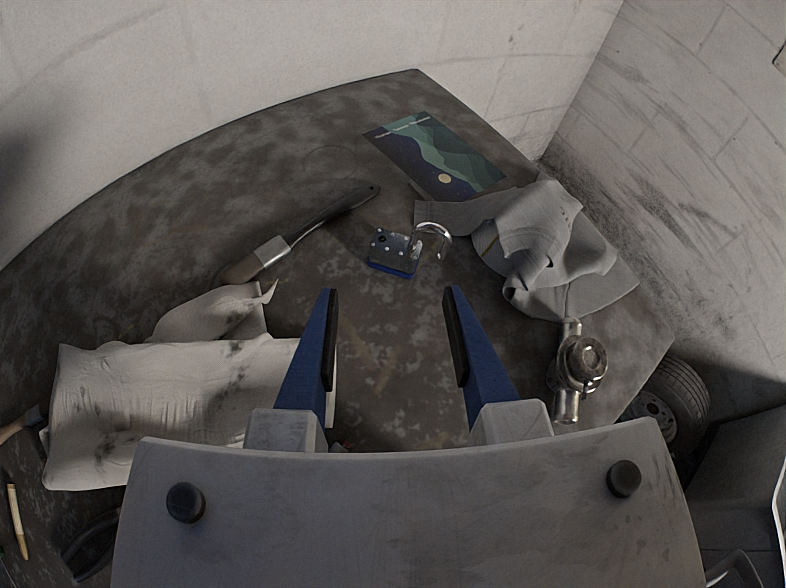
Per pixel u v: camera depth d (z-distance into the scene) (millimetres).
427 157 458
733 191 654
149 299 324
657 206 935
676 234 913
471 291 376
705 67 531
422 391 324
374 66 526
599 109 936
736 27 361
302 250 372
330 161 434
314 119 471
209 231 369
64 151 287
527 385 338
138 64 280
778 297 615
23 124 204
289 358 311
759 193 572
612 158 1001
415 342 344
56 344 279
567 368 305
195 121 416
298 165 426
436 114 508
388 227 398
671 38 565
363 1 394
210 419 277
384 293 362
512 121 934
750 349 765
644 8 568
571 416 298
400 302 360
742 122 522
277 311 339
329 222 387
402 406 316
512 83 769
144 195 381
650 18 576
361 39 460
